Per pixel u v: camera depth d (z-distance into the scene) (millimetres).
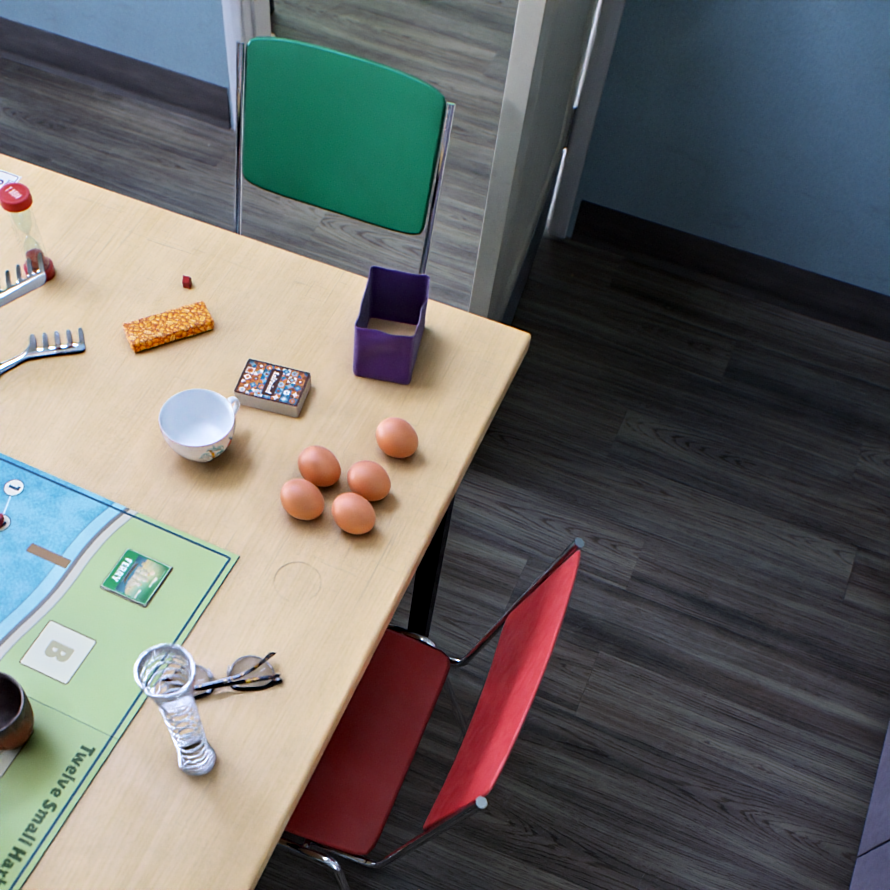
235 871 847
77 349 1093
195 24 2236
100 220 1185
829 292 2145
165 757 890
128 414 1058
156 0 2225
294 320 1123
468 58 2578
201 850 854
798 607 1879
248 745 897
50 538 985
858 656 1836
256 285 1145
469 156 2412
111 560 976
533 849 1661
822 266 2105
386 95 1288
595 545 1929
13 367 1083
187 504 1010
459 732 1750
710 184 2054
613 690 1794
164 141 2409
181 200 2321
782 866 1659
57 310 1120
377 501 1017
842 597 1891
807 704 1791
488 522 1947
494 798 1699
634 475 2005
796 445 2049
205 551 983
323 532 999
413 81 1263
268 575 976
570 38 1593
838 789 1721
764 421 2074
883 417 2087
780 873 1653
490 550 1918
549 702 1780
